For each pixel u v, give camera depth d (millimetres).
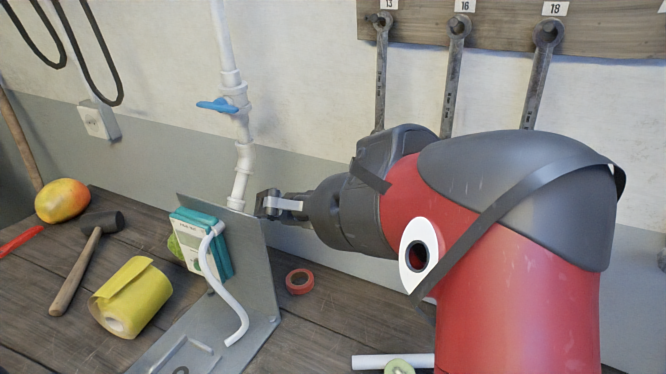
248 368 765
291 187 895
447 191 225
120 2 847
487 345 201
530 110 521
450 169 228
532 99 513
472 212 214
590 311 202
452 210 225
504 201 197
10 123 1276
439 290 232
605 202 200
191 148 994
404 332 812
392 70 638
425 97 635
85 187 1201
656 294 626
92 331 856
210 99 871
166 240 1092
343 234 335
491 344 200
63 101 1170
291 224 411
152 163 1115
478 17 522
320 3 636
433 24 553
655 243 586
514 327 196
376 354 775
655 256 596
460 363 210
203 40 792
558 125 564
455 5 527
